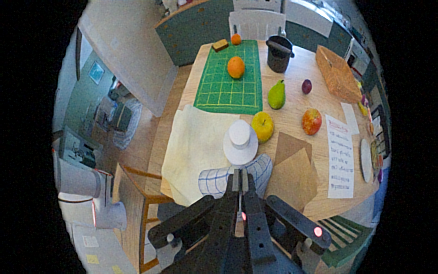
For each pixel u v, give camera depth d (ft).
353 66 1.451
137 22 2.301
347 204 0.498
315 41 2.468
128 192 1.249
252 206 0.220
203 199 0.257
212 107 1.324
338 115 0.860
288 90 1.166
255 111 1.174
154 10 2.878
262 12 1.346
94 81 4.802
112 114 4.866
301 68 1.225
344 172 0.644
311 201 0.742
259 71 1.344
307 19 1.886
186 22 3.397
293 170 0.888
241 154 0.580
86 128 4.557
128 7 1.471
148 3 2.333
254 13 1.414
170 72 5.298
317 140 0.896
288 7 1.944
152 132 4.878
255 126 0.916
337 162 0.726
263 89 1.251
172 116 4.811
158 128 4.845
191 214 0.213
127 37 2.143
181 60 5.317
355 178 0.520
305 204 0.750
